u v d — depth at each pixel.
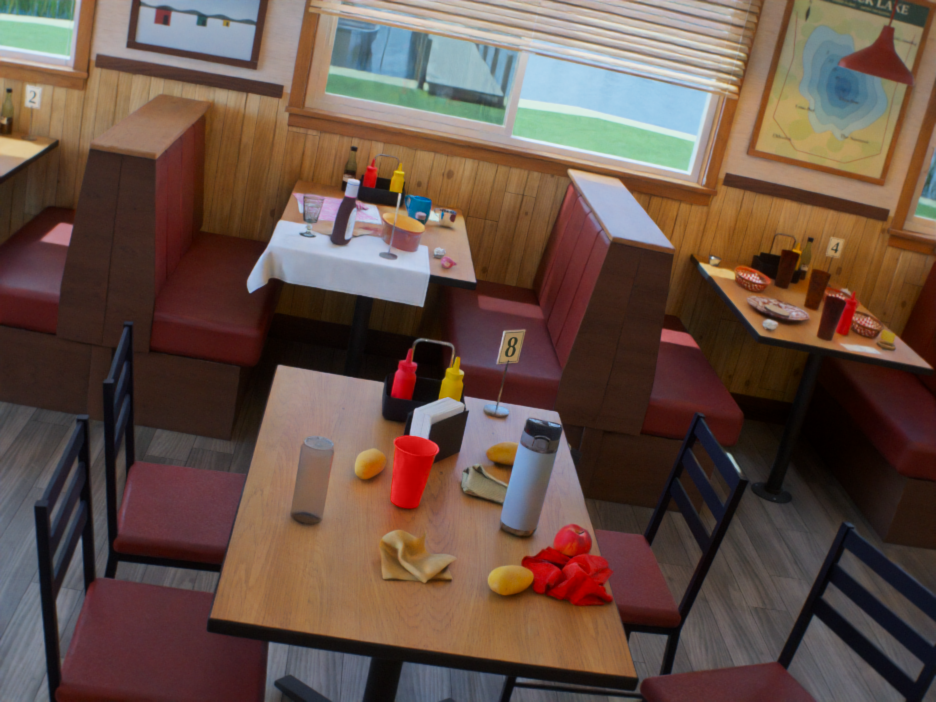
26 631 2.956
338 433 2.725
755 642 3.671
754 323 4.388
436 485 2.579
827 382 5.246
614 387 4.225
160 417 4.204
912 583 2.389
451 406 2.692
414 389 2.895
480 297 4.984
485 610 2.140
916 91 5.049
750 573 4.111
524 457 2.371
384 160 5.056
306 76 4.886
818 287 5.204
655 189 5.154
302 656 3.131
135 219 3.898
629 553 3.065
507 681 2.855
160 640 2.298
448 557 2.230
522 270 5.277
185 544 2.662
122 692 2.124
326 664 3.121
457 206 5.150
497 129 5.108
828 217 5.254
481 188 5.125
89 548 2.409
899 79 4.281
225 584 2.040
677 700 2.471
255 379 4.835
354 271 4.074
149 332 4.053
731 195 5.193
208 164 5.018
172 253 4.372
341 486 2.482
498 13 4.784
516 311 4.902
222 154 5.005
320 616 2.011
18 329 4.048
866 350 4.371
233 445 4.229
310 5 4.724
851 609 4.000
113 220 3.895
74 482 2.244
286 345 5.267
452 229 4.767
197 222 4.912
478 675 3.218
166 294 4.233
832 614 2.579
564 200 5.080
